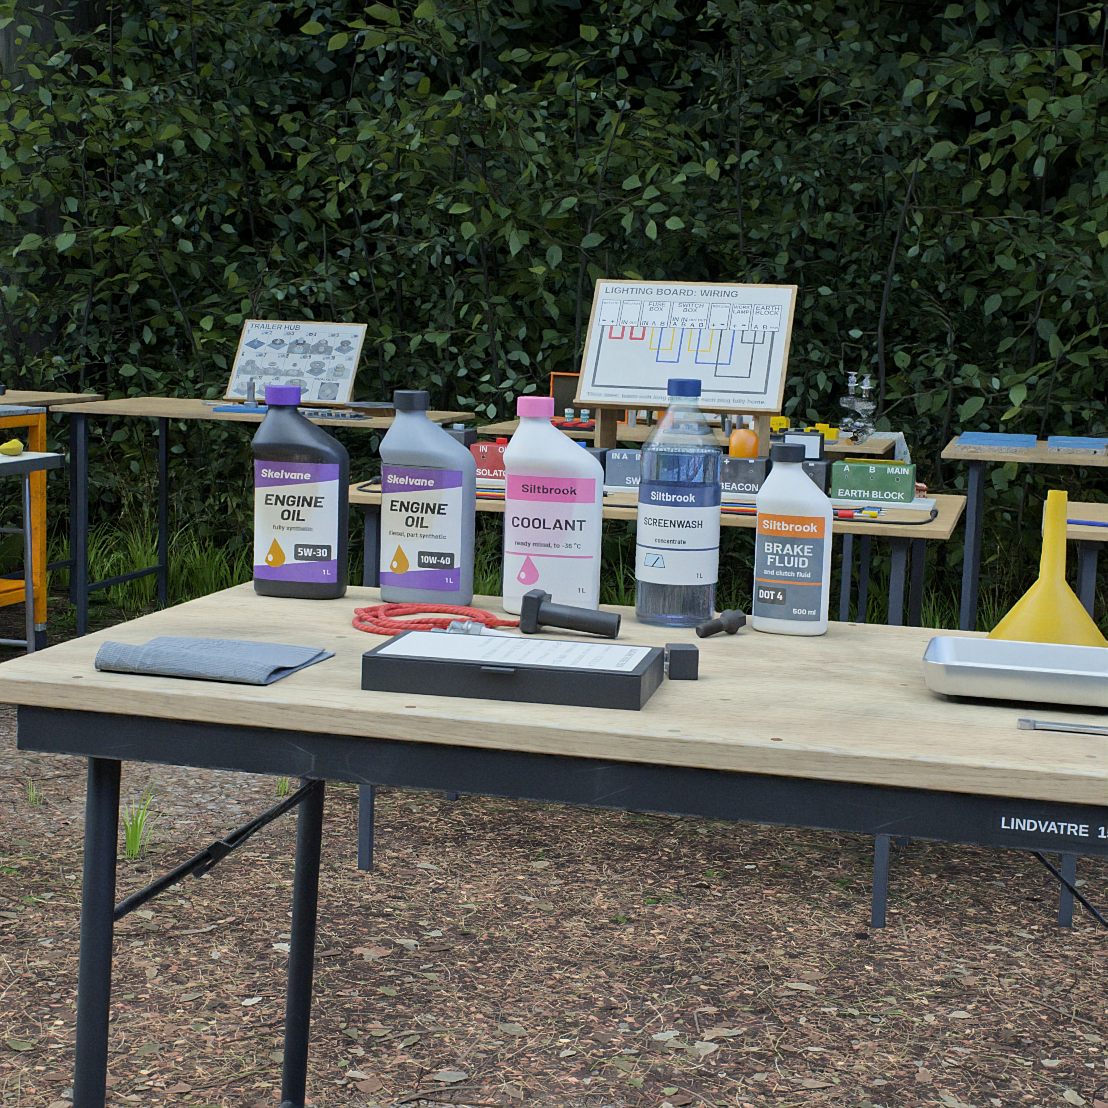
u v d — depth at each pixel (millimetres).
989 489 6469
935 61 8291
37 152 7359
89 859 1645
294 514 2038
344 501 2050
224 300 7592
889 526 3467
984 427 6435
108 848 1645
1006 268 6622
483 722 1501
